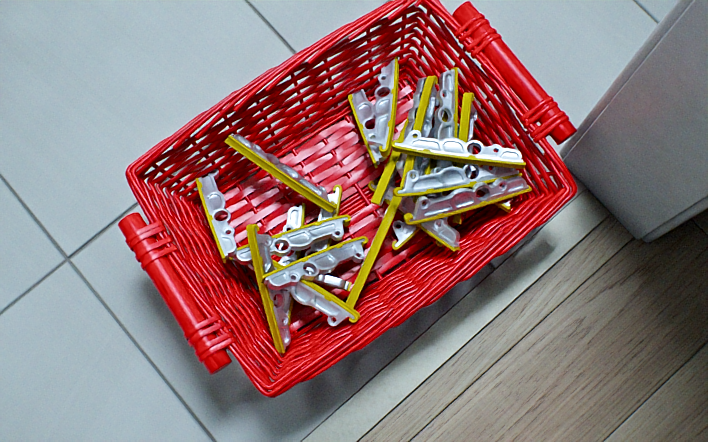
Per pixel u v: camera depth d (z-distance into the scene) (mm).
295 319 904
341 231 896
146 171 860
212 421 891
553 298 920
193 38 991
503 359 905
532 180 883
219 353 795
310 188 906
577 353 906
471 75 892
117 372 903
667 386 898
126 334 915
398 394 893
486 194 873
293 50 990
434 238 921
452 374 901
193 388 899
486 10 998
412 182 858
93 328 914
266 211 928
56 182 951
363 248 922
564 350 907
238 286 899
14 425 890
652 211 857
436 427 889
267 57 986
